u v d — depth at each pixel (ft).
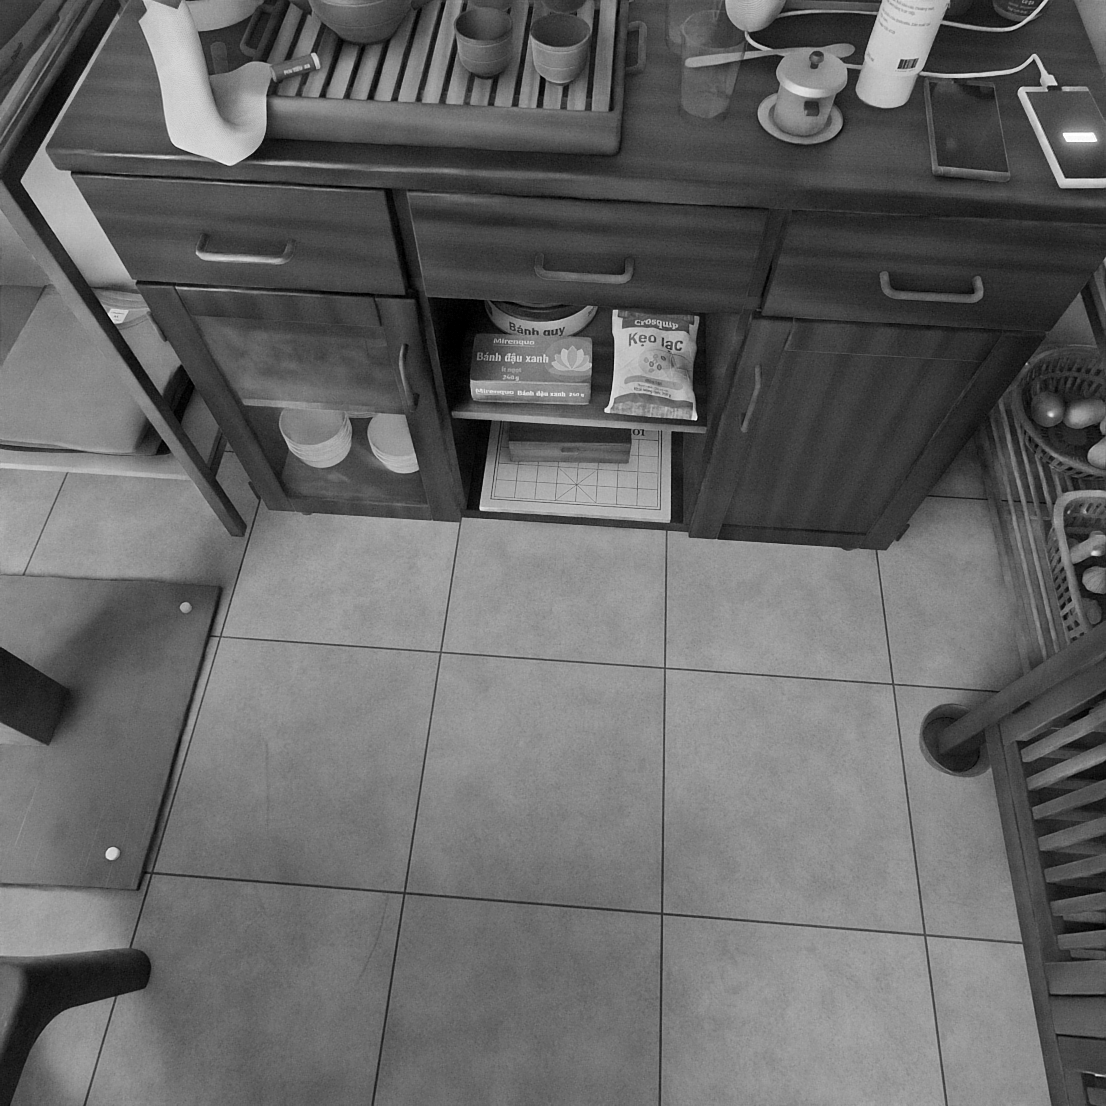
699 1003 3.969
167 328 3.596
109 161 2.848
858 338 3.343
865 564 5.107
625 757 4.532
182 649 4.781
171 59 2.611
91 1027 3.914
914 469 4.104
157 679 4.694
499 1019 3.934
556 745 4.563
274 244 3.136
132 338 4.775
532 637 4.869
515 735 4.589
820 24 3.192
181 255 3.220
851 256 2.987
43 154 4.485
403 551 5.141
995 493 4.725
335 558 5.116
